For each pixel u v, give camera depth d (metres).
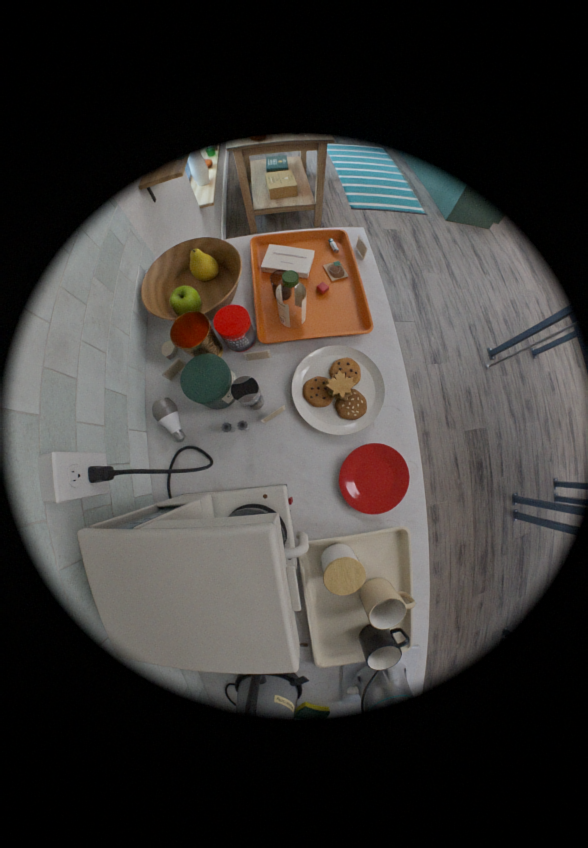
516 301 1.575
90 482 0.309
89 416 0.368
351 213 1.650
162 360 0.577
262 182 1.447
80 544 0.222
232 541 0.224
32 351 0.243
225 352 0.577
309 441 0.555
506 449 1.452
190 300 0.524
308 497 0.543
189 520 0.274
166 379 0.572
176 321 0.464
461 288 1.577
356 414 0.546
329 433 0.539
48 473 0.246
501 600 1.333
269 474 0.548
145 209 0.531
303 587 0.497
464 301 1.565
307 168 1.728
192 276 0.593
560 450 1.446
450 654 1.292
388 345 0.578
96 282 0.375
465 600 1.344
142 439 0.534
